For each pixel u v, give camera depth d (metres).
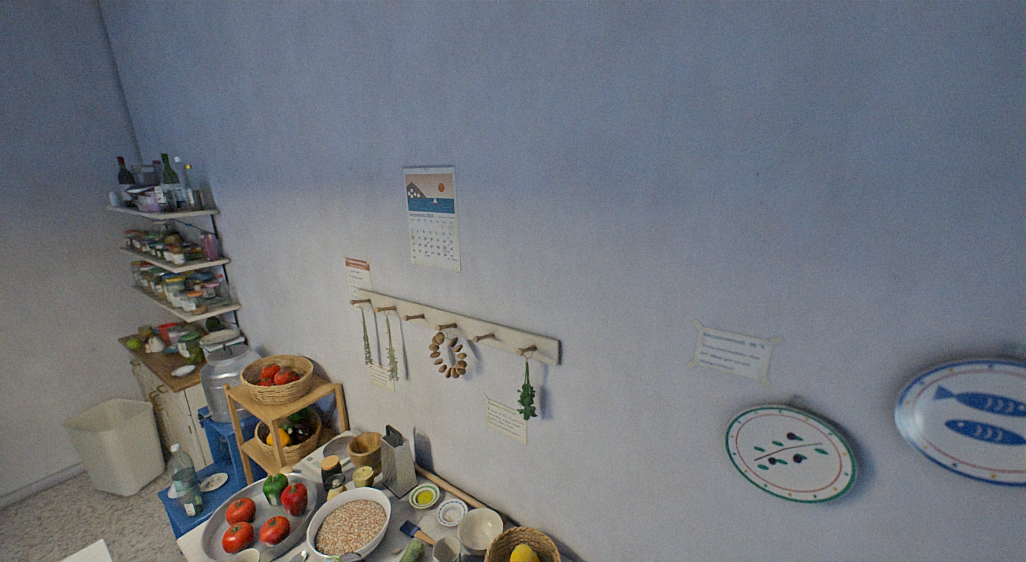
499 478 1.237
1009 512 0.574
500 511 1.274
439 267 1.161
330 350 1.696
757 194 0.660
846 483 0.668
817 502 0.701
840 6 0.550
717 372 0.768
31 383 2.351
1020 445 0.545
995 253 0.522
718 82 0.654
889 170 0.561
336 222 1.428
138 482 2.403
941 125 0.522
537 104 0.854
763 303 0.694
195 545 1.200
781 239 0.656
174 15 1.799
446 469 1.397
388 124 1.144
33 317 2.322
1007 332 0.532
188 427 2.055
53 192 2.321
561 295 0.937
